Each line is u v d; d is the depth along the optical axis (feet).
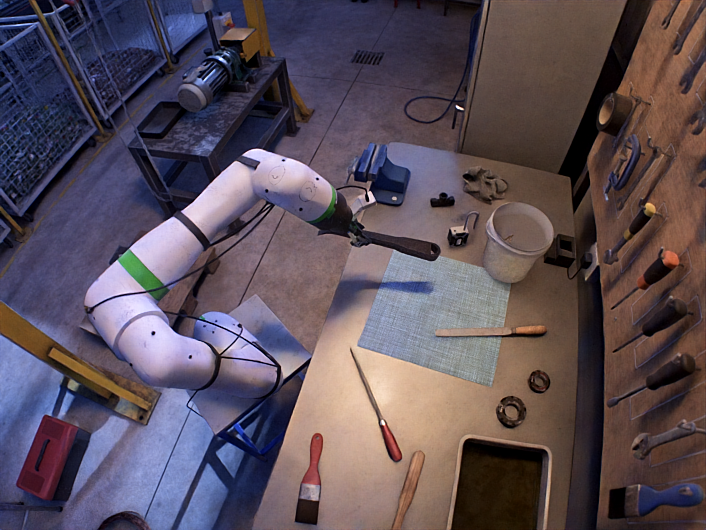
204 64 6.609
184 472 5.561
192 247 2.653
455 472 2.833
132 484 5.429
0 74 13.864
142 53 11.050
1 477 5.352
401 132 9.742
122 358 2.346
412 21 13.573
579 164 5.952
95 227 8.406
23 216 8.438
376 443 3.201
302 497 2.928
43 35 7.310
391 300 3.943
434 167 4.986
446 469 3.056
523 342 3.642
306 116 10.190
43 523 4.994
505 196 4.682
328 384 3.500
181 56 12.828
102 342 6.804
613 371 2.592
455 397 3.389
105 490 5.353
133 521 4.967
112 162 9.676
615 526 1.936
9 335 4.095
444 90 10.803
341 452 3.170
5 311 3.998
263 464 5.639
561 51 3.883
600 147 3.656
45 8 12.093
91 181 9.314
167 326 2.381
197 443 5.815
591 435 3.692
